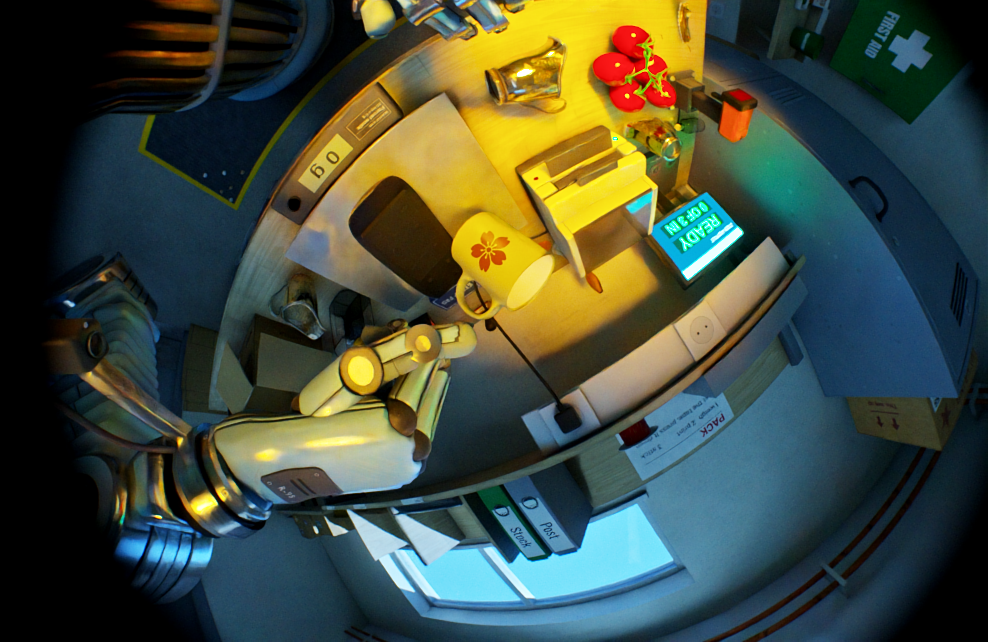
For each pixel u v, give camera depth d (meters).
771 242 0.403
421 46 0.498
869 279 0.185
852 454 0.256
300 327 0.307
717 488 0.463
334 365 0.092
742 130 0.281
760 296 0.388
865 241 0.174
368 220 0.247
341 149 0.193
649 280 0.722
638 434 0.468
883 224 0.132
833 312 0.321
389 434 0.090
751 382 0.511
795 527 0.263
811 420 0.399
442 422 0.764
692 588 0.313
